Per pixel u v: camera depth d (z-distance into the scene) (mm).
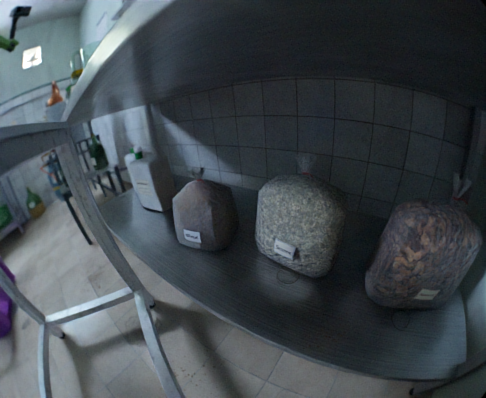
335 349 268
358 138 567
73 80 1606
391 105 436
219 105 837
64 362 318
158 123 1161
